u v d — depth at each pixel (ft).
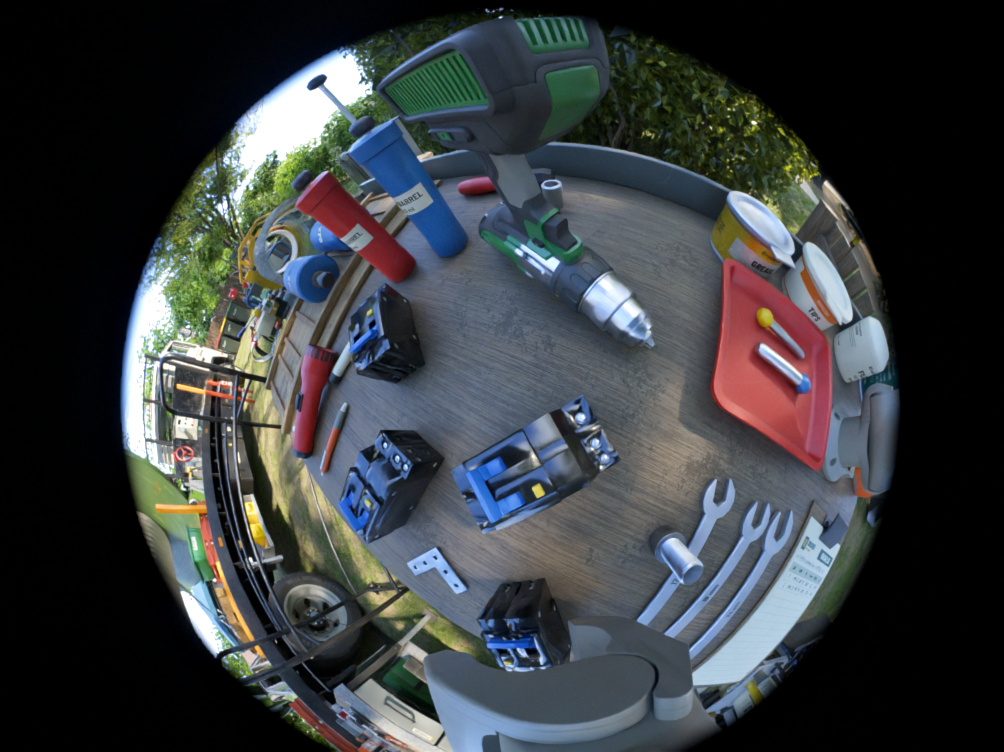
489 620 0.409
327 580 3.475
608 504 0.570
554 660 0.337
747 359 0.481
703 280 0.562
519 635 0.367
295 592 2.509
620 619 0.240
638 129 1.963
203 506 1.628
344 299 1.010
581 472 0.411
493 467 0.458
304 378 0.830
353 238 0.599
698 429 0.524
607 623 0.243
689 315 0.570
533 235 0.506
